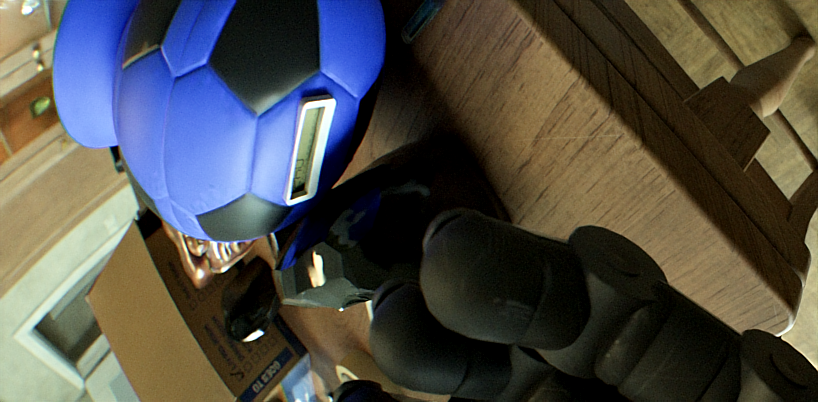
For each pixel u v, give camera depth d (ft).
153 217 0.951
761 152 3.160
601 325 0.250
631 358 0.251
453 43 0.542
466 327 0.203
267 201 0.358
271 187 0.349
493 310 0.204
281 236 0.749
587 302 0.241
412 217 0.506
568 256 0.238
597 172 0.610
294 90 0.322
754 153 1.158
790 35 2.674
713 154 0.691
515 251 0.212
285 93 0.311
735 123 1.158
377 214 0.467
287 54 0.293
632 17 1.636
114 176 1.826
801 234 1.903
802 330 3.931
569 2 0.585
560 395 0.285
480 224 0.206
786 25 2.643
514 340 0.225
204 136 0.232
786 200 1.958
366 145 0.697
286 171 0.360
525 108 0.579
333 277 0.429
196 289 1.085
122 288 0.646
